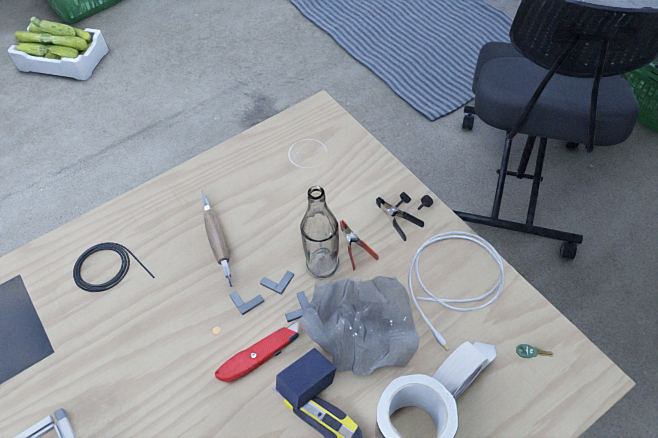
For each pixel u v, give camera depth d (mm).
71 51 2560
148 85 2603
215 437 853
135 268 1030
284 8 2904
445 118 2407
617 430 1651
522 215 2103
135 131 2435
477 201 2148
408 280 989
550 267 1972
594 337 1818
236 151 1187
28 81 2652
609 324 1841
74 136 2432
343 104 2480
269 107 2486
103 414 879
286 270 1016
